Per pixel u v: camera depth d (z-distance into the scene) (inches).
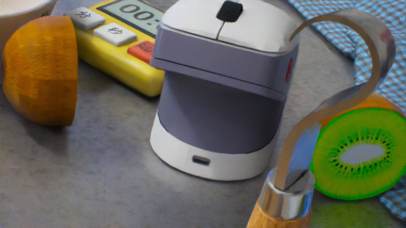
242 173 18.80
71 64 18.14
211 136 18.63
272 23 17.11
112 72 21.08
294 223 11.91
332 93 22.52
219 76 16.31
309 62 23.67
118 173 18.44
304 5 26.11
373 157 18.41
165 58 16.47
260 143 18.89
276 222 11.86
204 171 18.68
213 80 16.33
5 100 19.95
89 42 21.33
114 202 17.65
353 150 18.23
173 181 18.51
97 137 19.36
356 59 23.49
